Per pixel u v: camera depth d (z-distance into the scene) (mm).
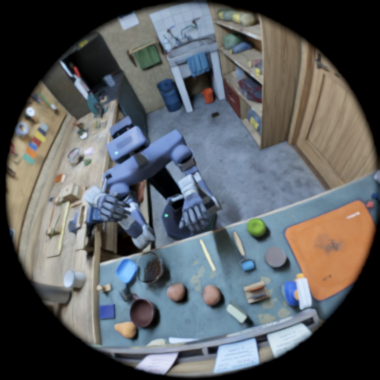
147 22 1988
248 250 690
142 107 2986
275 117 1624
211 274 683
